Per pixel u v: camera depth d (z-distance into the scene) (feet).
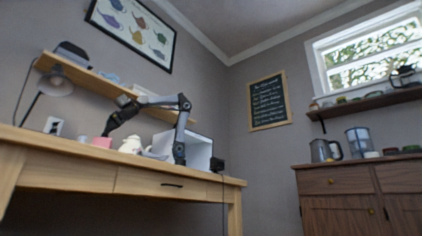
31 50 3.640
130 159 2.447
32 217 3.117
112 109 4.534
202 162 5.239
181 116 3.939
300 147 6.103
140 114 5.064
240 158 7.266
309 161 5.817
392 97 4.722
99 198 3.892
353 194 3.887
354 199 3.802
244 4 6.807
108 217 3.931
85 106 4.112
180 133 3.797
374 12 6.035
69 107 3.883
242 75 8.569
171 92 6.089
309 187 4.332
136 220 4.333
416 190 3.346
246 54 8.760
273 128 6.862
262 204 6.233
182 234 5.140
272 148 6.644
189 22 7.480
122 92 4.304
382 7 5.999
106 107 4.440
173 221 5.031
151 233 4.518
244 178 6.904
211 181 3.674
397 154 3.660
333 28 6.736
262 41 8.260
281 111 6.846
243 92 8.219
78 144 2.059
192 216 5.532
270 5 6.811
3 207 1.628
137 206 4.425
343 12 6.681
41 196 3.257
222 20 7.406
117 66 4.900
